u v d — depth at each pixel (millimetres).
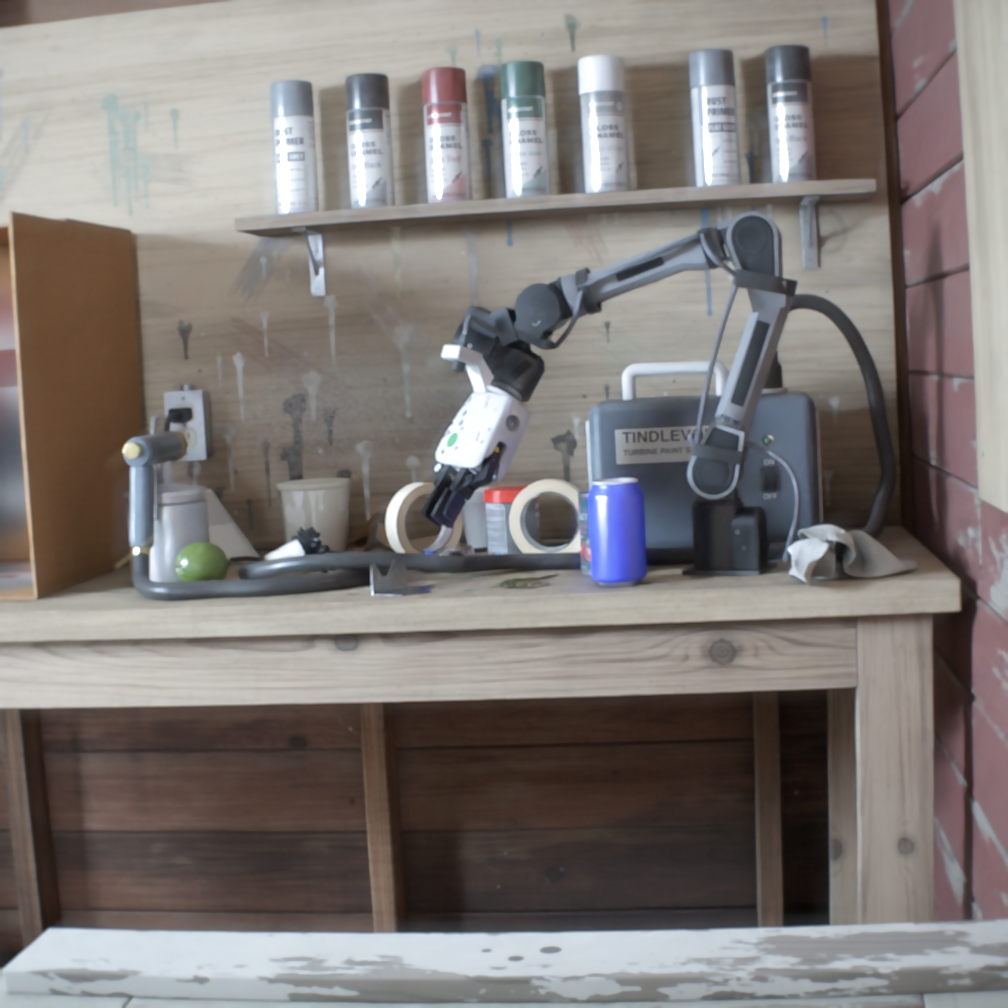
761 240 1954
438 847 2692
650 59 2424
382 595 1992
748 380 1993
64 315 2243
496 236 2480
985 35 1544
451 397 2513
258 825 2727
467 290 2494
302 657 2004
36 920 2703
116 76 2531
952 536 2056
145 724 2736
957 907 2082
